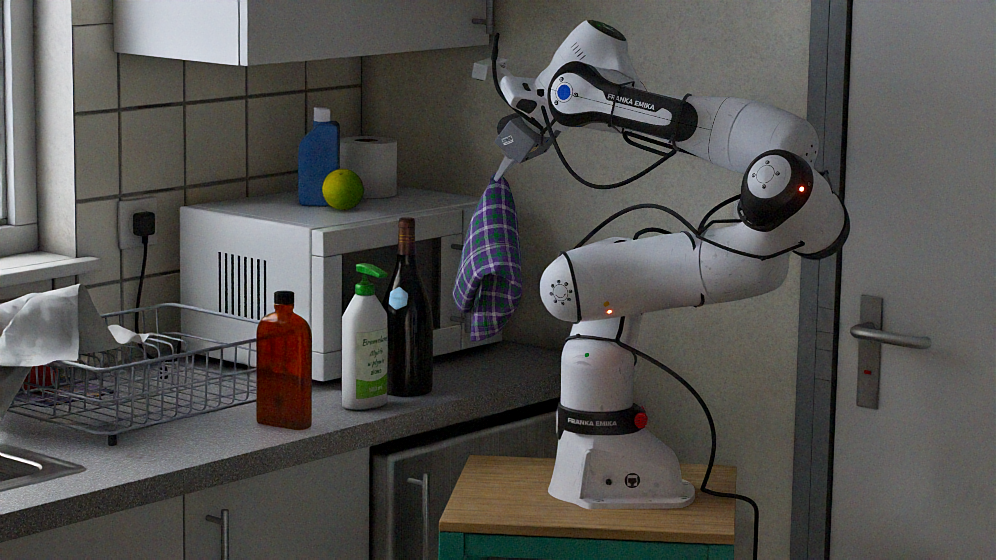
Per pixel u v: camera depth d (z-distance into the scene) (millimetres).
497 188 3900
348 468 3864
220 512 3661
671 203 4162
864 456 3970
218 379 4103
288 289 4057
